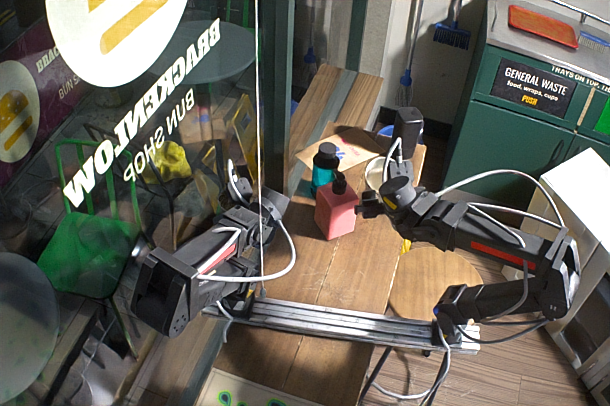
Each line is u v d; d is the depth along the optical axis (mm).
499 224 833
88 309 2309
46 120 2743
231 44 2525
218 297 966
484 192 2651
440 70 2873
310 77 3592
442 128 3150
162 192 2209
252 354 1098
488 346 2268
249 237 969
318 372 1077
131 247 2012
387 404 2080
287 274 1240
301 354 1104
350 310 1181
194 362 1704
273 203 1041
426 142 3186
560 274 746
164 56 2441
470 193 2688
